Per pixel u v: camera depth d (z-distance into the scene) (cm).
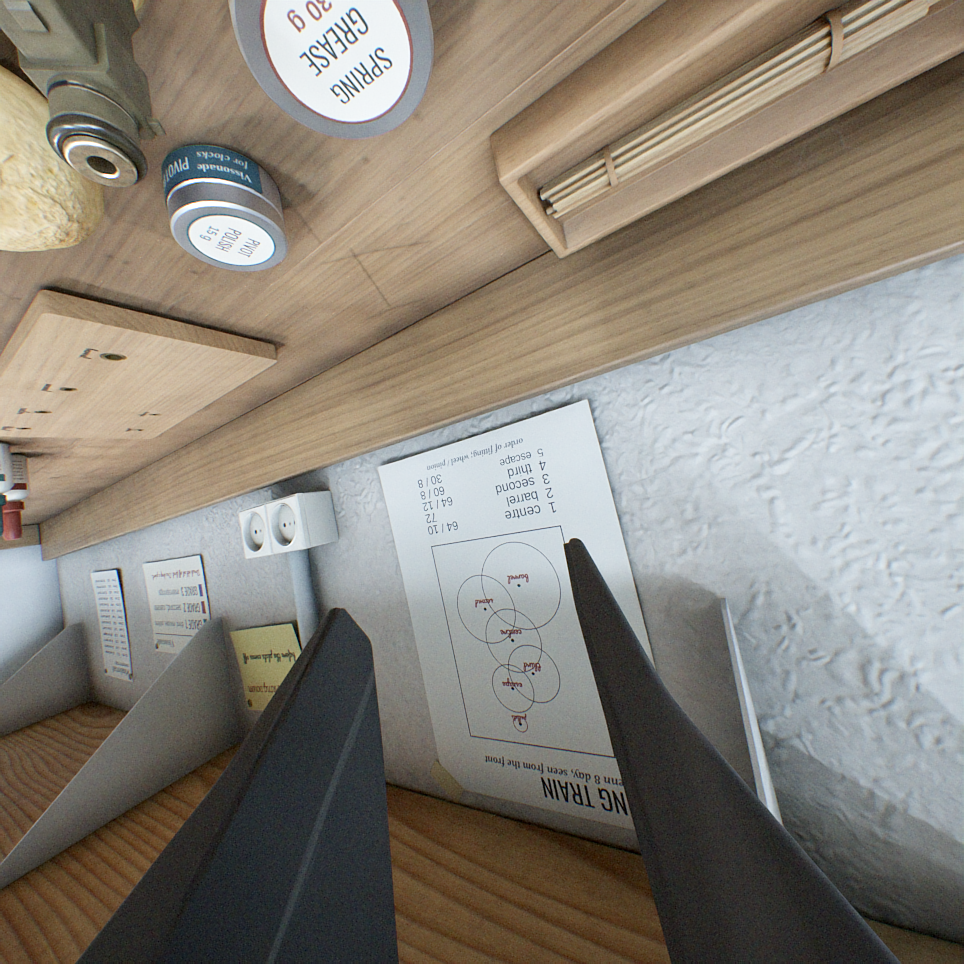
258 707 50.3
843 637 20.9
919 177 17.1
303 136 15.3
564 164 18.6
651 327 22.8
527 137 15.9
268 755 5.3
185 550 59.6
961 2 14.7
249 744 5.5
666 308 22.4
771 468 22.2
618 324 23.8
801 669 21.8
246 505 50.5
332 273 23.8
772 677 22.5
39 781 53.3
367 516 39.1
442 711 34.9
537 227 20.1
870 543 20.2
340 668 7.0
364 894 6.0
